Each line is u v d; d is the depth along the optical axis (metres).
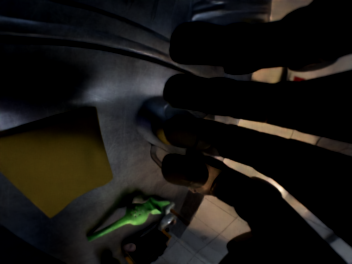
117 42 0.117
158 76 0.192
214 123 0.081
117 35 0.112
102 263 0.300
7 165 0.060
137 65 0.155
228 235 0.504
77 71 0.102
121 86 0.153
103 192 0.202
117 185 0.224
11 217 0.070
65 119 0.102
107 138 0.171
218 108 0.069
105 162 0.170
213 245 0.590
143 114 0.178
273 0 0.172
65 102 0.106
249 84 0.056
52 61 0.076
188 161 0.081
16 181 0.069
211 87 0.063
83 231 0.189
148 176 0.293
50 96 0.090
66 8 0.056
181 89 0.061
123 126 0.185
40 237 0.109
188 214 0.666
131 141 0.210
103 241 0.256
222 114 0.068
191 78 0.061
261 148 0.063
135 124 0.201
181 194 0.567
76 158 0.132
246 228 0.428
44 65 0.071
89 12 0.074
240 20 0.125
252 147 0.066
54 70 0.082
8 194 0.068
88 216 0.190
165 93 0.067
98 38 0.098
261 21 0.105
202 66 0.270
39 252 0.663
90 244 0.218
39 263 0.655
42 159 0.096
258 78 0.316
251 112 0.059
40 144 0.088
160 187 0.366
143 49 0.147
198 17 0.166
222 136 0.079
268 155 0.062
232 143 0.074
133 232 0.370
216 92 0.063
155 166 0.298
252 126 0.370
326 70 0.153
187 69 0.234
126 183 0.242
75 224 0.168
